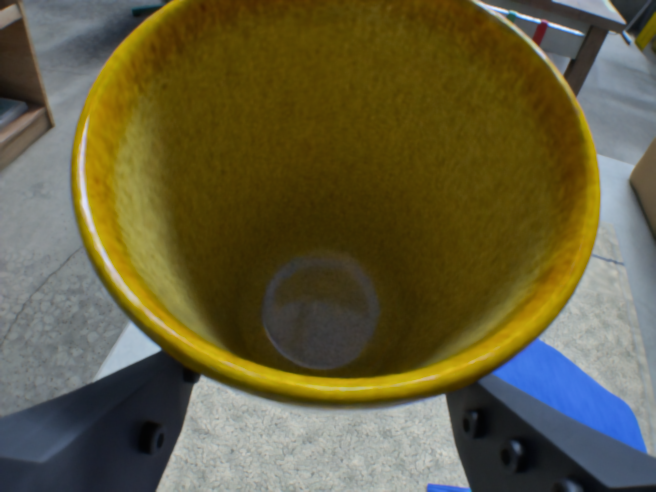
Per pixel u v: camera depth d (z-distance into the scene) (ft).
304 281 0.542
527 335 0.183
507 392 0.289
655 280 1.212
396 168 0.417
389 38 0.313
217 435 0.771
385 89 0.352
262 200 0.455
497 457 0.274
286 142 0.405
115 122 0.234
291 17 0.299
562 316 1.057
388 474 0.764
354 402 0.170
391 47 0.319
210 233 0.402
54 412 0.212
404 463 0.780
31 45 4.938
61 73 6.709
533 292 0.210
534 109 0.263
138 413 0.253
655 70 10.778
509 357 0.181
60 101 6.188
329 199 0.488
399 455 0.789
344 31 0.314
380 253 0.527
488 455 0.284
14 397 3.371
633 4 12.761
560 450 0.217
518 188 0.289
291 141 0.406
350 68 0.342
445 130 0.348
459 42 0.288
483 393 0.296
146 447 0.254
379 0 0.290
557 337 1.013
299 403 0.171
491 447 0.282
